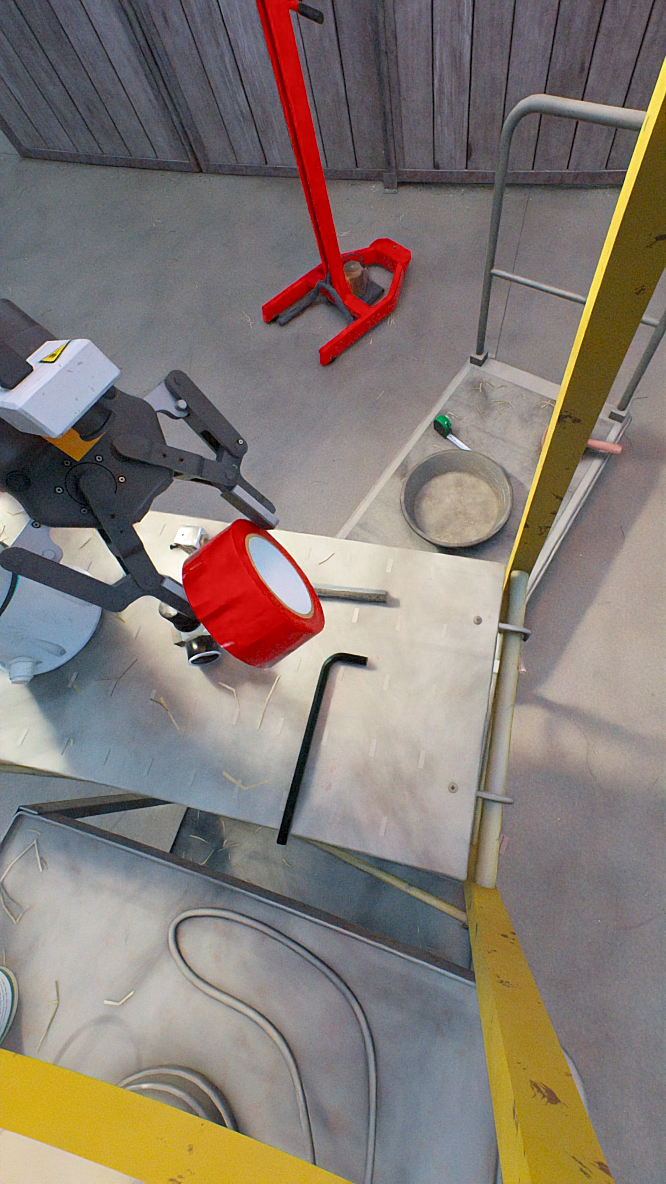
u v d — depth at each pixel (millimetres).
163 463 262
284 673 613
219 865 1226
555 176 2357
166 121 2632
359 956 664
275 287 2364
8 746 615
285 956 674
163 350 2269
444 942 1114
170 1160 145
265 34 1438
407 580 646
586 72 2034
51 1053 667
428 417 1661
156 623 661
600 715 1431
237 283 2407
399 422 1949
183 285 2444
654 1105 1117
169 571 691
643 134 227
